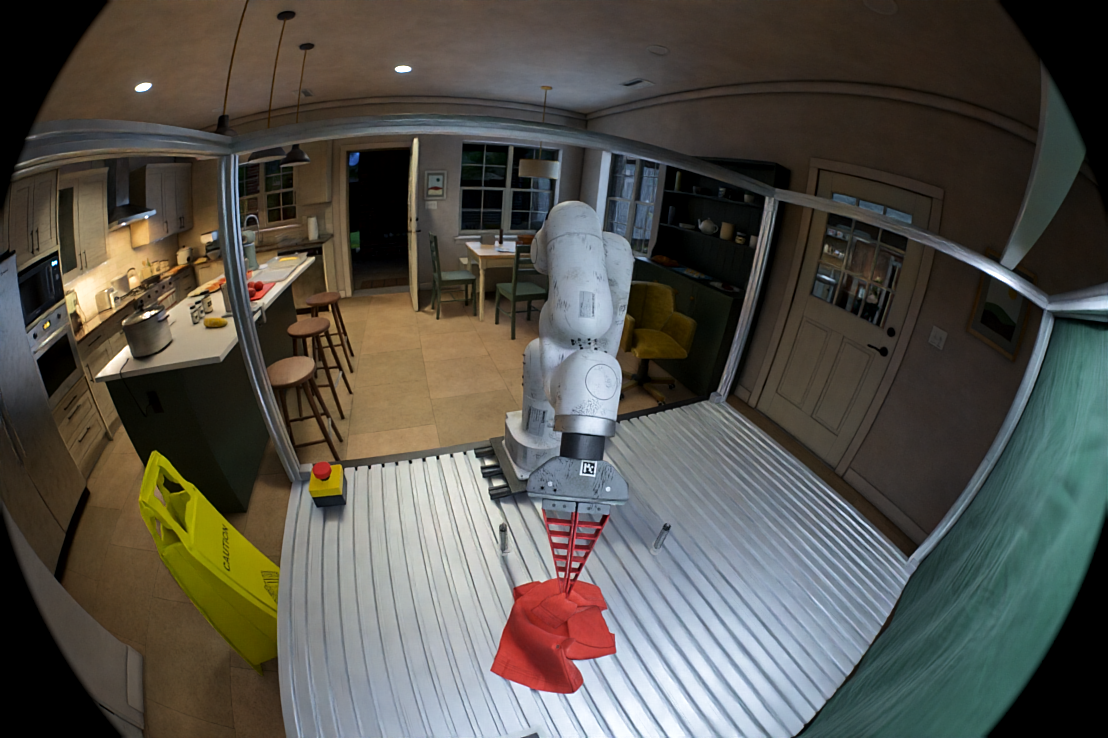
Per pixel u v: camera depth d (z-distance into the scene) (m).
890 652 0.232
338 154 3.484
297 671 0.281
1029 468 0.133
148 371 0.816
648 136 3.454
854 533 0.576
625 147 0.585
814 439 2.193
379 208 6.573
